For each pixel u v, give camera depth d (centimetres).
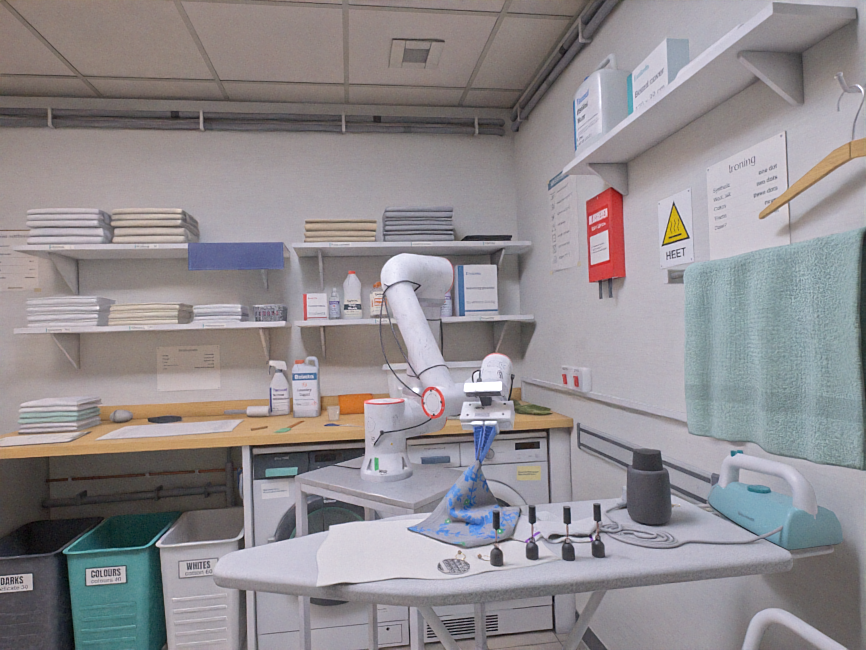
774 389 62.1
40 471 240.2
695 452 139.1
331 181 267.8
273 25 200.8
